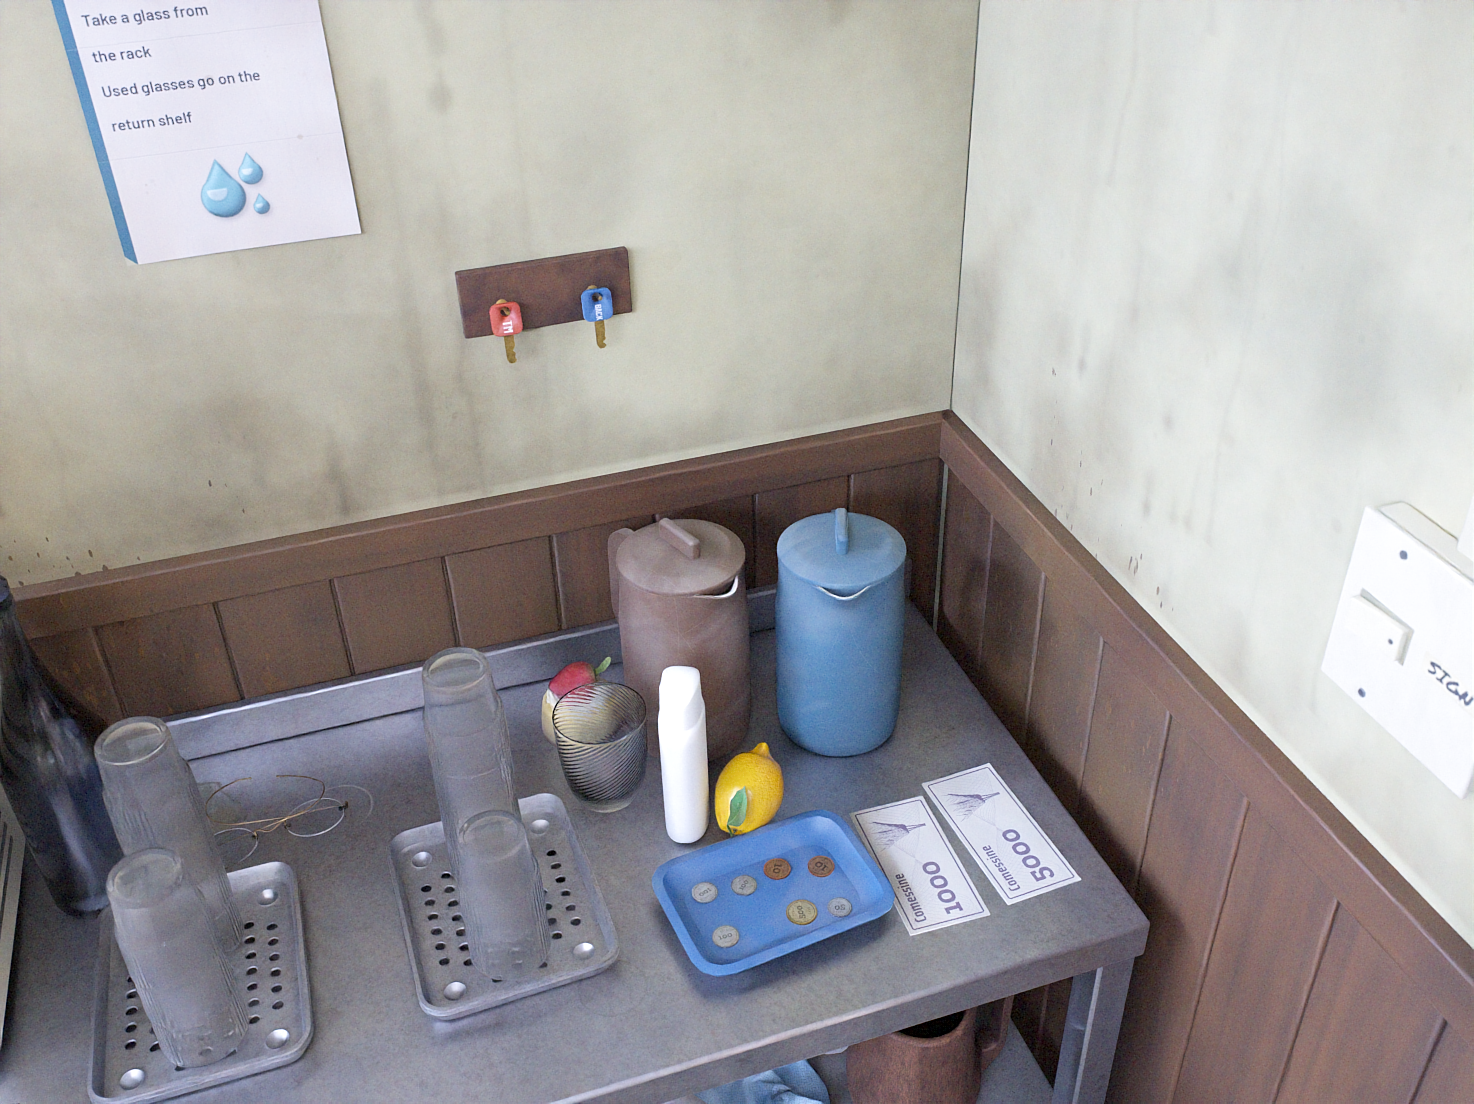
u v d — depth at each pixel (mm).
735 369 1325
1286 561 956
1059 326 1187
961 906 1173
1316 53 831
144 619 1265
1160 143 997
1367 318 835
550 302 1211
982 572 1439
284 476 1235
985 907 1171
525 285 1195
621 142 1170
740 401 1346
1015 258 1237
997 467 1335
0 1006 1074
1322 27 822
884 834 1243
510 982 1112
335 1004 1107
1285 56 857
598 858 1228
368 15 1054
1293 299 895
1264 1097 1121
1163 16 965
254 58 1041
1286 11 848
